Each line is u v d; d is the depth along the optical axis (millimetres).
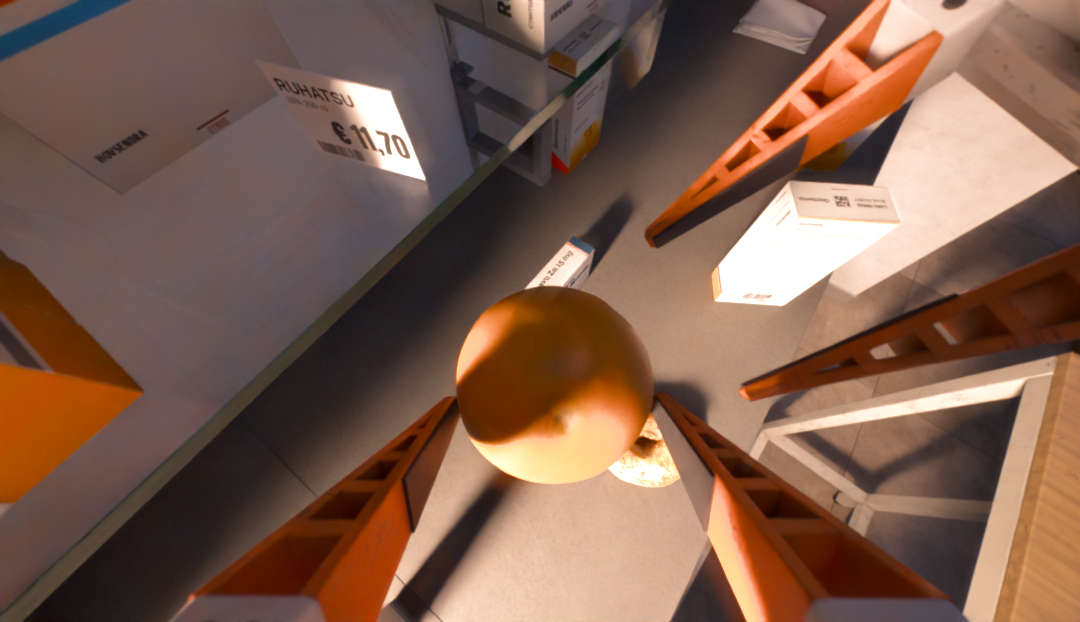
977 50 87
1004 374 548
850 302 1477
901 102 98
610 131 553
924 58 84
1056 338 68
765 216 340
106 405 94
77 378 86
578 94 414
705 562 1114
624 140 545
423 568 326
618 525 340
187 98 128
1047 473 423
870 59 101
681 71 612
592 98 448
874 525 1154
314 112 118
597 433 98
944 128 907
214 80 131
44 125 106
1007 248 1584
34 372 78
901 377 1350
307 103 115
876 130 554
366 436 372
